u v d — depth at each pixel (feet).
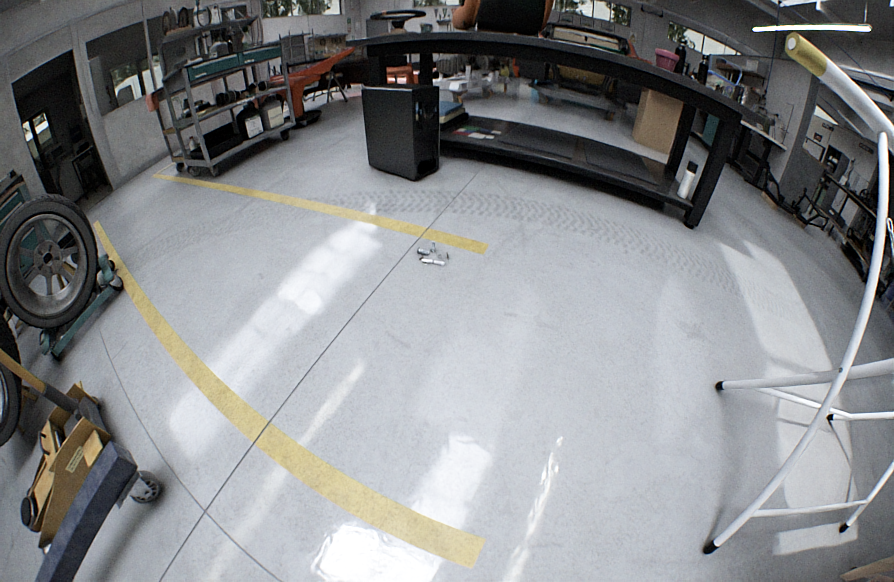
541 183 4.940
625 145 7.683
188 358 2.297
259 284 3.088
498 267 3.281
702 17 11.320
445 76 15.012
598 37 9.154
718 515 1.108
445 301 2.917
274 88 6.509
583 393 2.154
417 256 3.420
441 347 2.530
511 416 2.057
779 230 4.703
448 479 1.724
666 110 6.962
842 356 1.605
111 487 0.832
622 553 1.164
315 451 1.829
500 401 2.153
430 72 6.455
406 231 3.786
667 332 2.540
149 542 0.924
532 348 2.503
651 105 7.154
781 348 2.119
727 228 4.309
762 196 6.646
